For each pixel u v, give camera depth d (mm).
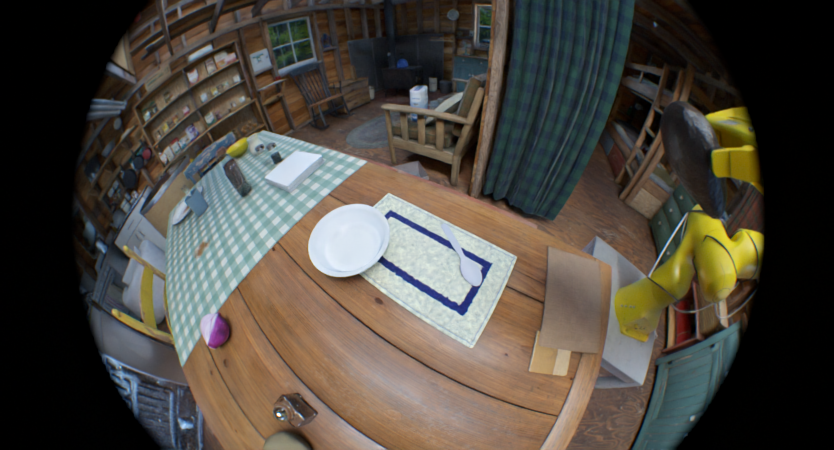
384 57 3389
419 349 259
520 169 1133
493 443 142
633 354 227
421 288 322
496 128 1435
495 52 699
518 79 753
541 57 601
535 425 148
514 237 384
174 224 426
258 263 356
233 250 376
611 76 438
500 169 1201
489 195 1525
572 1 288
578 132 744
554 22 427
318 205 468
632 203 1344
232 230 421
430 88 3577
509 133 1002
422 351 257
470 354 249
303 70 2181
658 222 1003
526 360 229
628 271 396
